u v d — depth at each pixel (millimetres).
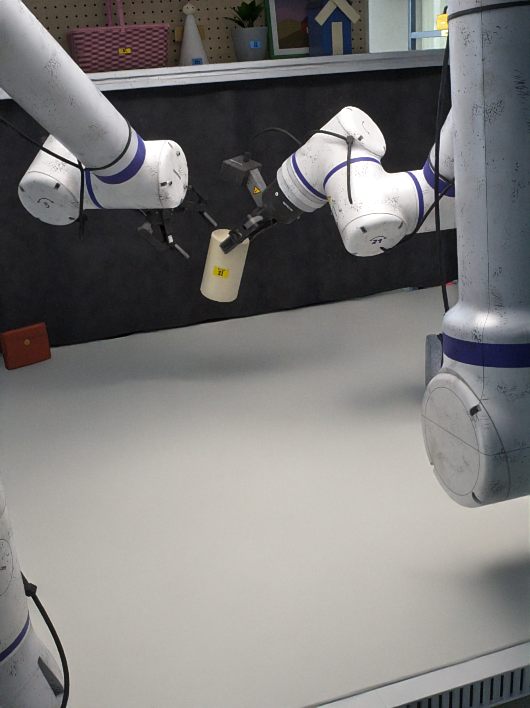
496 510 1157
